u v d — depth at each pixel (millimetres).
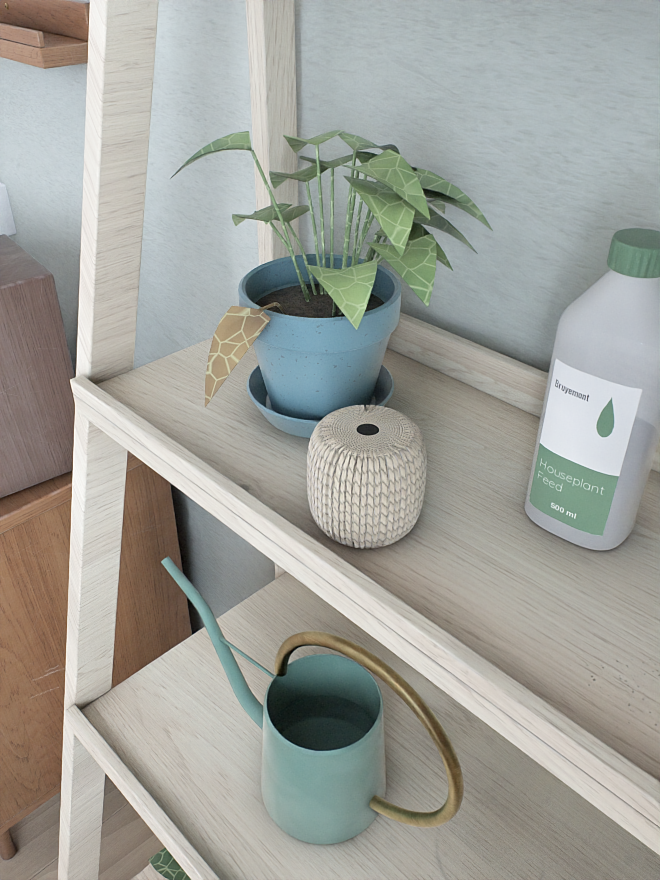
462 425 610
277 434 599
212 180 867
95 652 797
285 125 691
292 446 586
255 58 654
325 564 464
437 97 613
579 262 581
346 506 468
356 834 702
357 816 689
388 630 442
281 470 562
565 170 560
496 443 590
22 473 1001
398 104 643
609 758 359
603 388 432
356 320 483
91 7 549
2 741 1139
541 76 545
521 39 545
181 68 827
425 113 627
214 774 755
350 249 752
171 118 875
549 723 374
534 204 589
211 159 853
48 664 1141
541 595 462
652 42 484
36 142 1135
